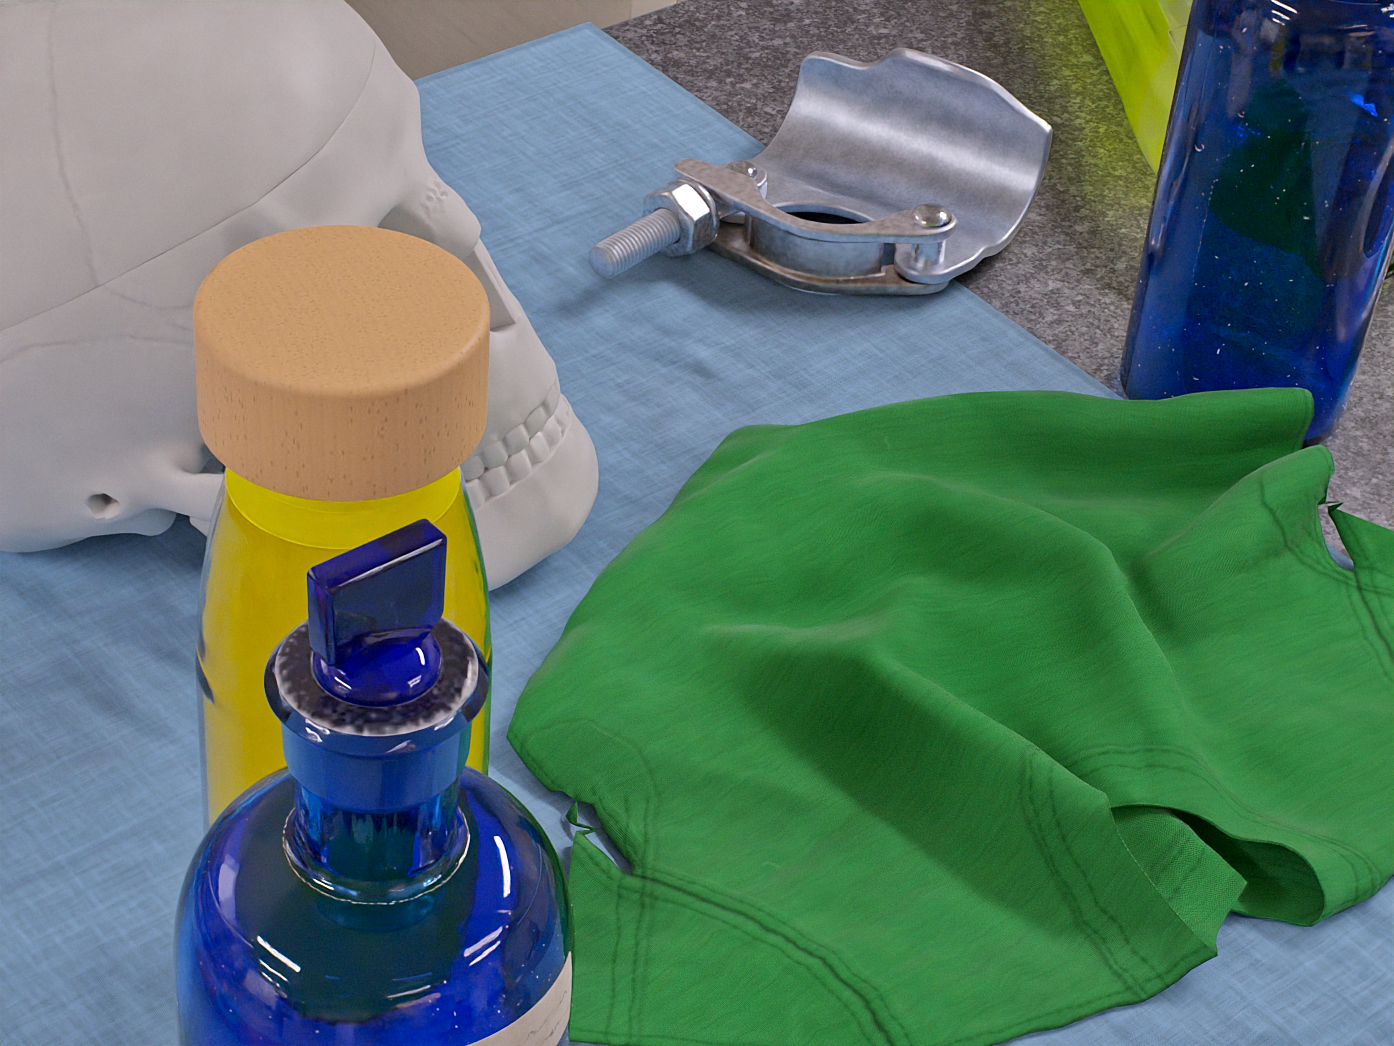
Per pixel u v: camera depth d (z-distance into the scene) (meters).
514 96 1.049
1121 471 0.883
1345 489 0.909
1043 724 0.803
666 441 0.901
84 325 0.743
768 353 0.940
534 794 0.780
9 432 0.761
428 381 0.590
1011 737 0.772
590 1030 0.716
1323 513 0.899
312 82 0.751
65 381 0.751
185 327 0.749
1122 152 1.051
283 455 0.595
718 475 0.862
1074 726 0.799
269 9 0.759
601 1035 0.715
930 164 1.010
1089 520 0.856
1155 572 0.842
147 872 0.749
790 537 0.834
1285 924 0.763
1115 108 1.074
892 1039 0.719
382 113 0.771
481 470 0.817
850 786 0.787
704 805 0.777
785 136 1.028
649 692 0.801
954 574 0.837
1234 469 0.895
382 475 0.599
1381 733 0.812
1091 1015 0.733
